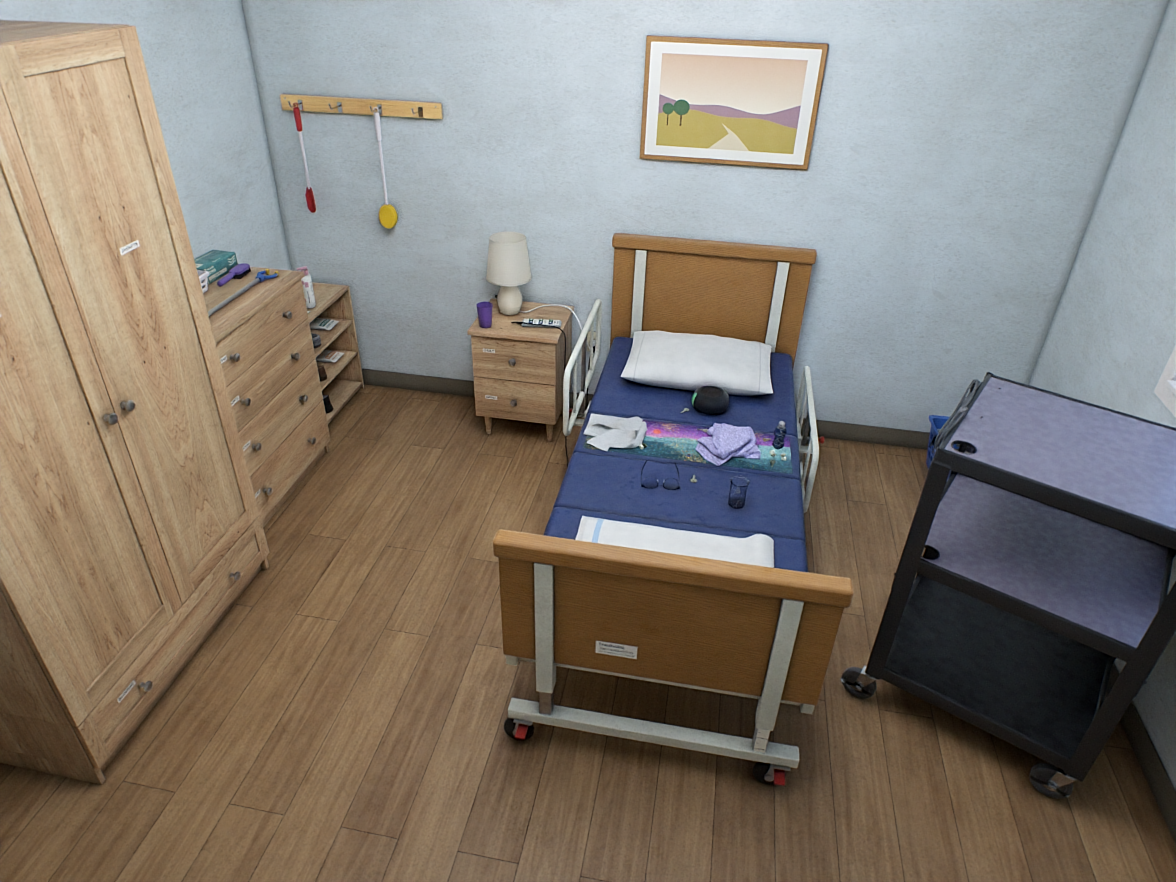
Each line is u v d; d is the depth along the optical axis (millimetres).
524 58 3432
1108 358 3050
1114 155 3189
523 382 3829
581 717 2447
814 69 3227
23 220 1874
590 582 2127
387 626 2966
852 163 3408
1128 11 2939
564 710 2467
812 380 3986
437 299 4144
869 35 3142
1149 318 2793
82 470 2160
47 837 2253
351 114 3707
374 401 4360
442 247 3981
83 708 2256
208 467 2723
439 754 2511
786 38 3203
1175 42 2826
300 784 2413
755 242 3669
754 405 3365
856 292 3704
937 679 2560
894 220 3500
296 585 3139
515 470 3834
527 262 3745
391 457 3906
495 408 3941
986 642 2700
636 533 2628
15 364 1909
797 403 3844
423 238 3975
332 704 2664
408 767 2470
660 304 3831
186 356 2538
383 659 2832
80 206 2046
